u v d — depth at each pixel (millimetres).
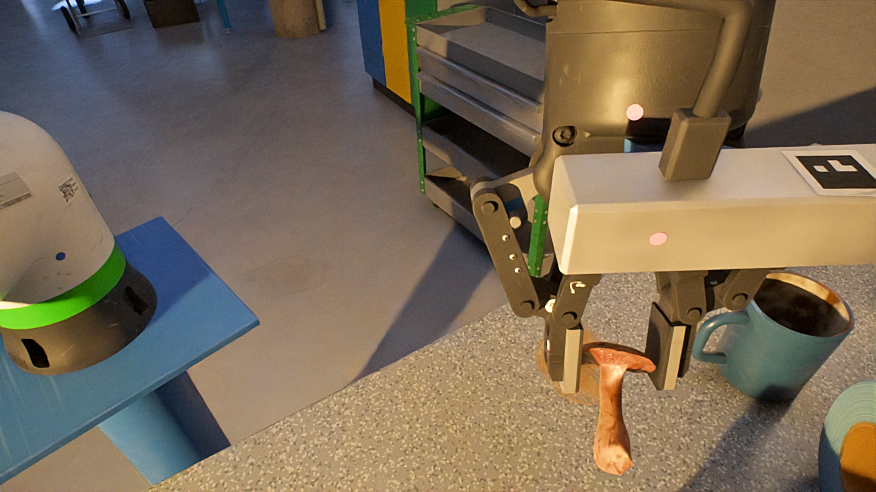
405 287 1828
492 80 1475
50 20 4596
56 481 1308
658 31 147
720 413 440
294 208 2221
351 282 1855
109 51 3892
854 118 1401
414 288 1823
